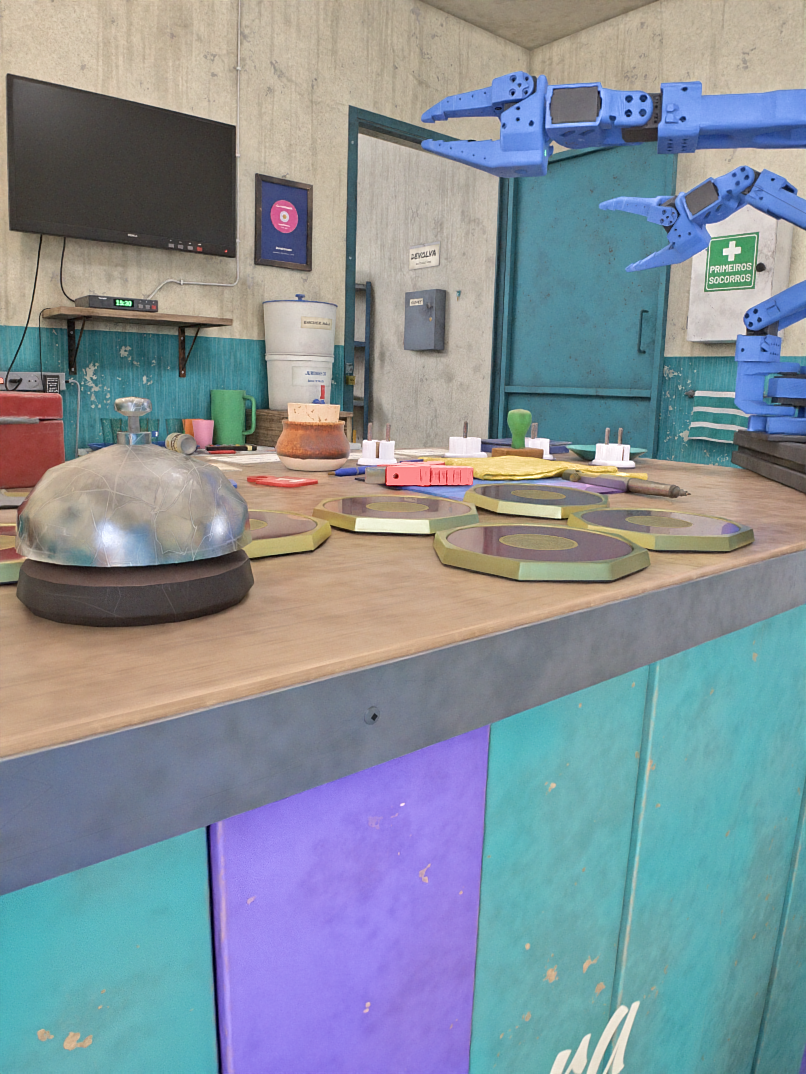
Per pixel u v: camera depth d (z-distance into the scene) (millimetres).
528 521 468
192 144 2425
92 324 2429
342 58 2842
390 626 253
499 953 349
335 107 2860
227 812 203
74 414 2440
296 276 2877
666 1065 494
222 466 717
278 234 2792
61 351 2381
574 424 3350
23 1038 206
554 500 502
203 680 202
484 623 261
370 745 232
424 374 4265
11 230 2140
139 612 241
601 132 538
